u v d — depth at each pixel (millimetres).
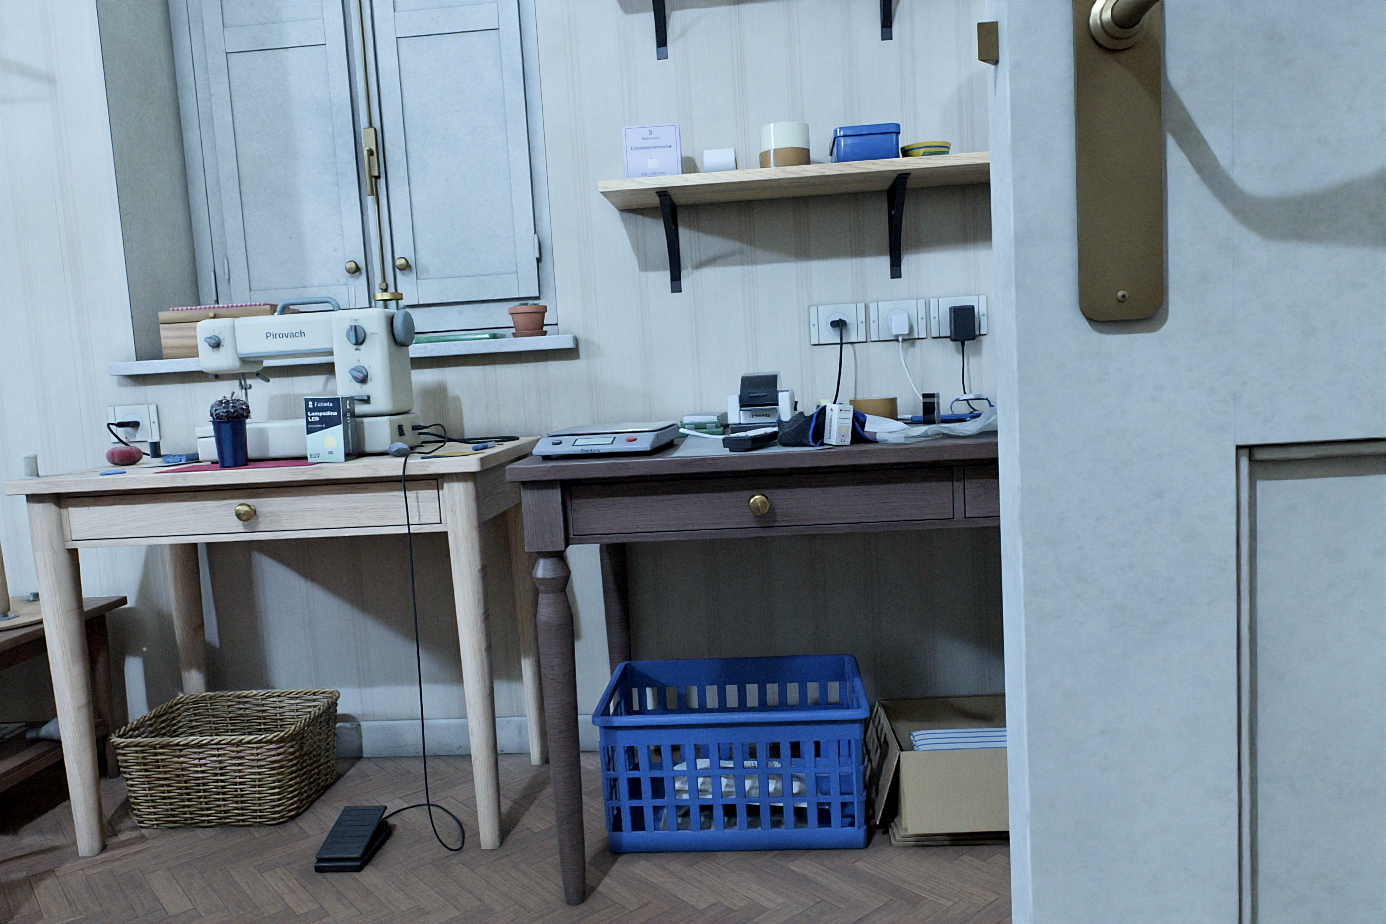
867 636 2238
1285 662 545
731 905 1617
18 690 2415
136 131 2350
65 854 1940
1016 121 512
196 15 2497
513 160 2454
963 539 2199
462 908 1656
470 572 1799
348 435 1840
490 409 2253
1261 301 516
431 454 1876
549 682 1598
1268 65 504
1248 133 508
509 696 2319
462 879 1752
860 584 2227
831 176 1931
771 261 2171
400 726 2337
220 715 2268
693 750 1777
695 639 2270
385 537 2303
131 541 1860
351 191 2493
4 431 2350
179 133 2523
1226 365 520
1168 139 510
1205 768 541
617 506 1574
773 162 1989
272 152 2505
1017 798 567
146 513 1850
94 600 2289
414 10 2442
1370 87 503
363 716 2352
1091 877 550
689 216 2175
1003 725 2041
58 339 2317
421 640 2322
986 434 1601
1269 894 558
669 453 1596
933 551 2207
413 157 2478
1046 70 509
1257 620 543
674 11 2133
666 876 1721
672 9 2133
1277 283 515
